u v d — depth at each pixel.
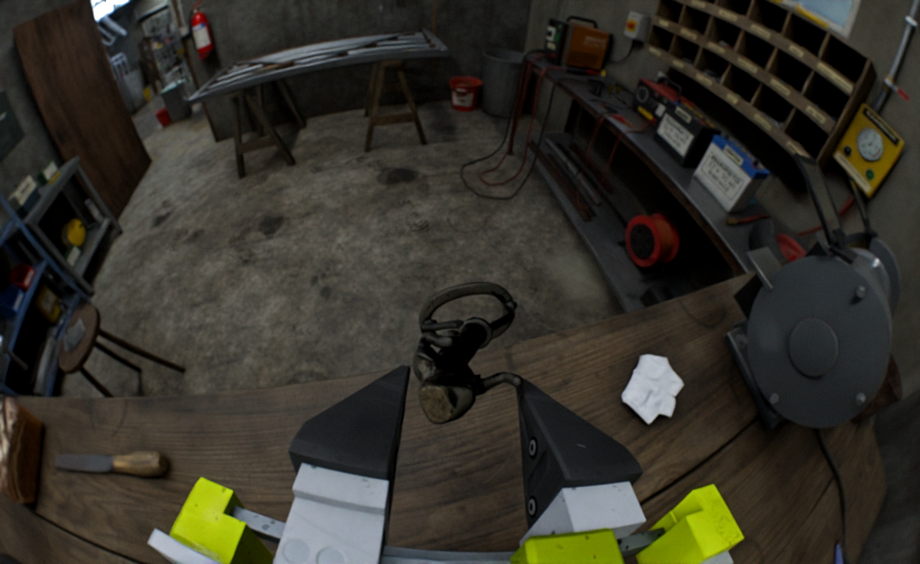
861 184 0.409
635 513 0.062
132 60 4.354
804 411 0.180
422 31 2.103
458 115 2.597
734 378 0.321
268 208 1.753
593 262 1.641
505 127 2.509
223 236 1.595
